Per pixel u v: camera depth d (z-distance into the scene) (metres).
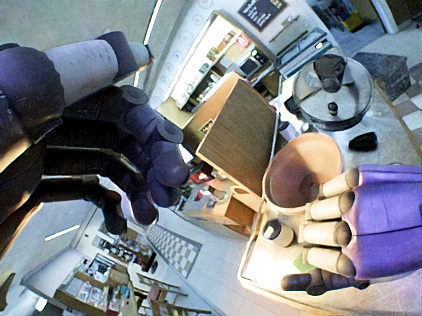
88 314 1.956
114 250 3.002
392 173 0.095
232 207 1.038
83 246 4.913
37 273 1.940
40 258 2.187
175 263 2.759
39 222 1.830
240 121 0.665
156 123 0.108
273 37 1.924
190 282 2.017
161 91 4.134
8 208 0.052
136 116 0.104
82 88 0.053
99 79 0.061
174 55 3.006
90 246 5.084
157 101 4.557
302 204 0.420
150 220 0.125
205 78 3.305
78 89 0.051
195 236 2.841
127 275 4.642
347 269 0.095
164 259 3.271
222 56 2.691
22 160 0.054
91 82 0.057
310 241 0.170
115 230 0.115
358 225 0.100
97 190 0.133
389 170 0.099
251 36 1.989
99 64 0.056
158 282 1.953
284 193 0.490
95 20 0.904
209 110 1.114
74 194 0.120
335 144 0.321
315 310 0.210
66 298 1.852
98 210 5.772
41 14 0.430
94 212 5.635
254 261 0.465
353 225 0.105
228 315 1.162
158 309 1.028
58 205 2.456
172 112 4.084
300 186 0.489
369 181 0.113
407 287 0.089
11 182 0.051
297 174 0.512
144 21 1.557
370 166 0.117
